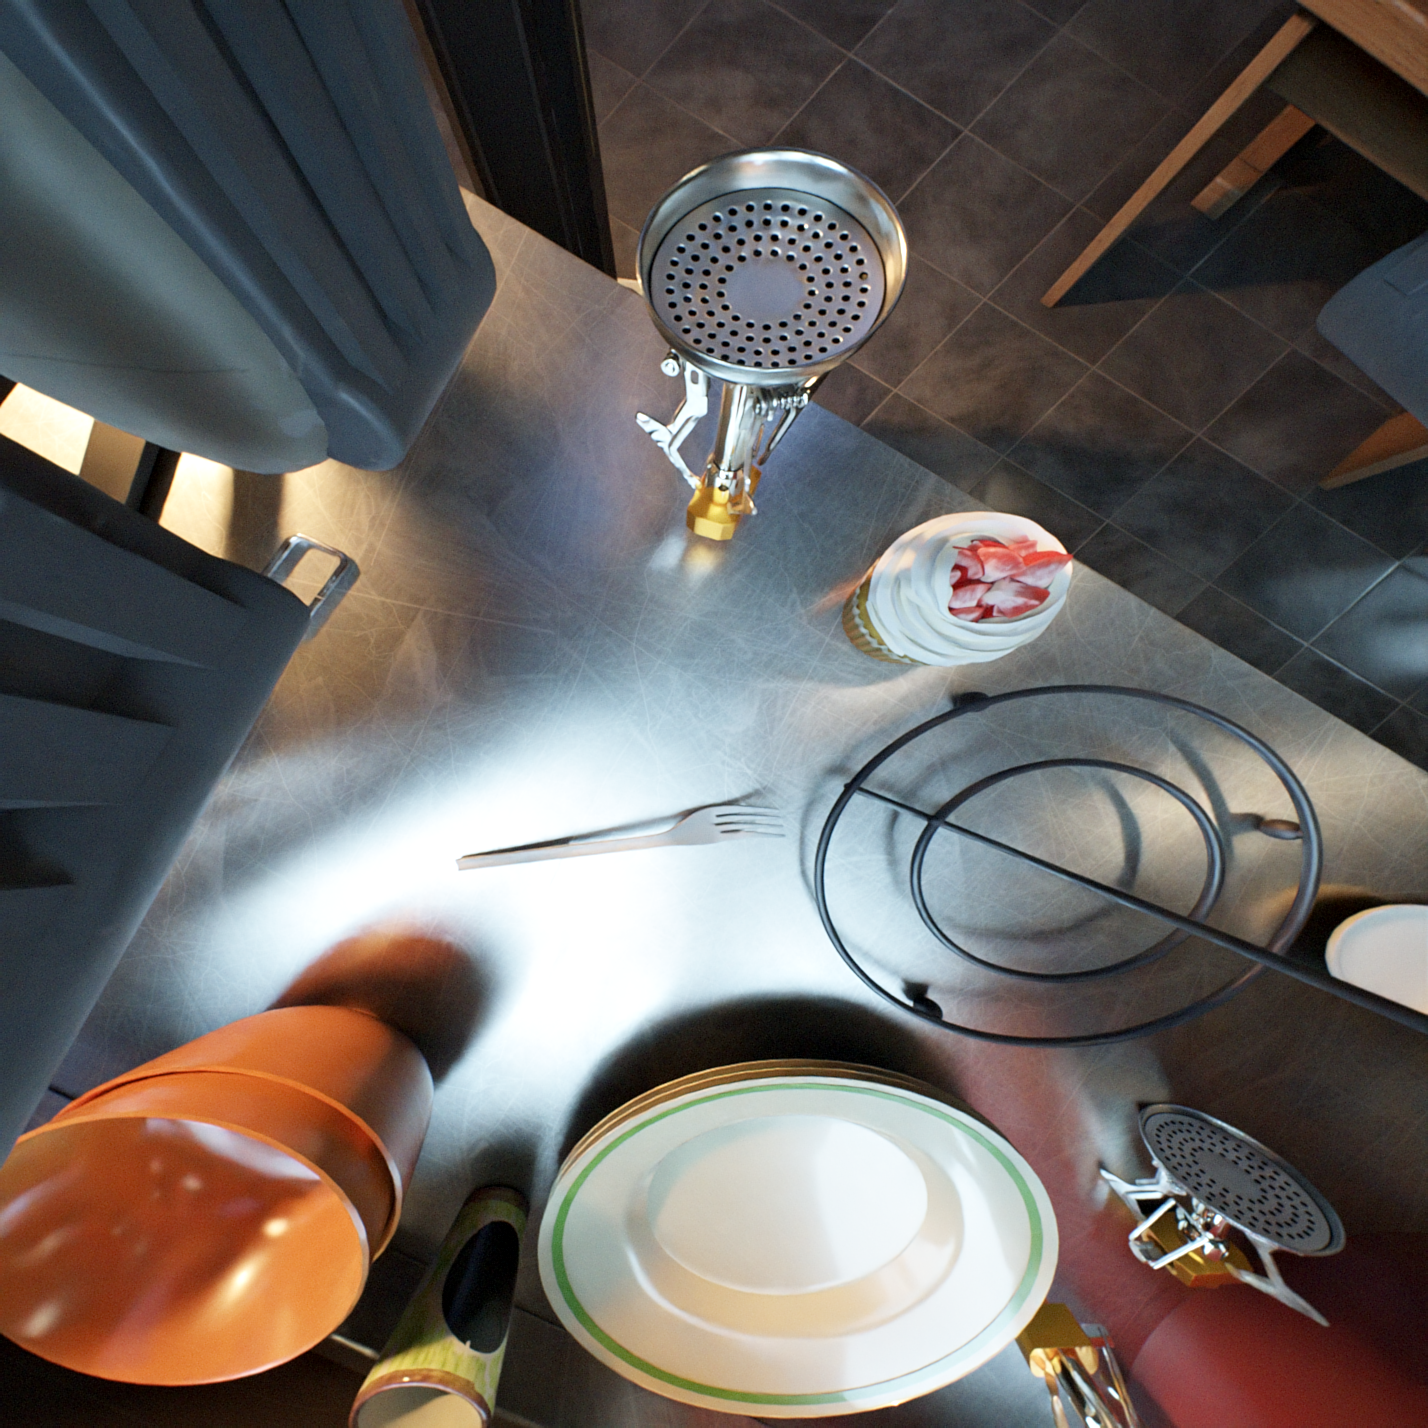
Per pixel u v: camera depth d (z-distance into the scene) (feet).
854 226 0.246
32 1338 0.396
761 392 0.286
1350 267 3.086
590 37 2.936
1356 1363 0.546
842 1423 0.676
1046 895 0.593
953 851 0.586
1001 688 0.565
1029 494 3.231
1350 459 3.159
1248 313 3.114
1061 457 3.206
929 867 0.588
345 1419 0.521
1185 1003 0.609
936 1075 0.618
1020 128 2.996
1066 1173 0.634
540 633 0.557
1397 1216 0.642
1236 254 3.076
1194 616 3.321
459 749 0.571
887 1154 0.596
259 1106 0.395
